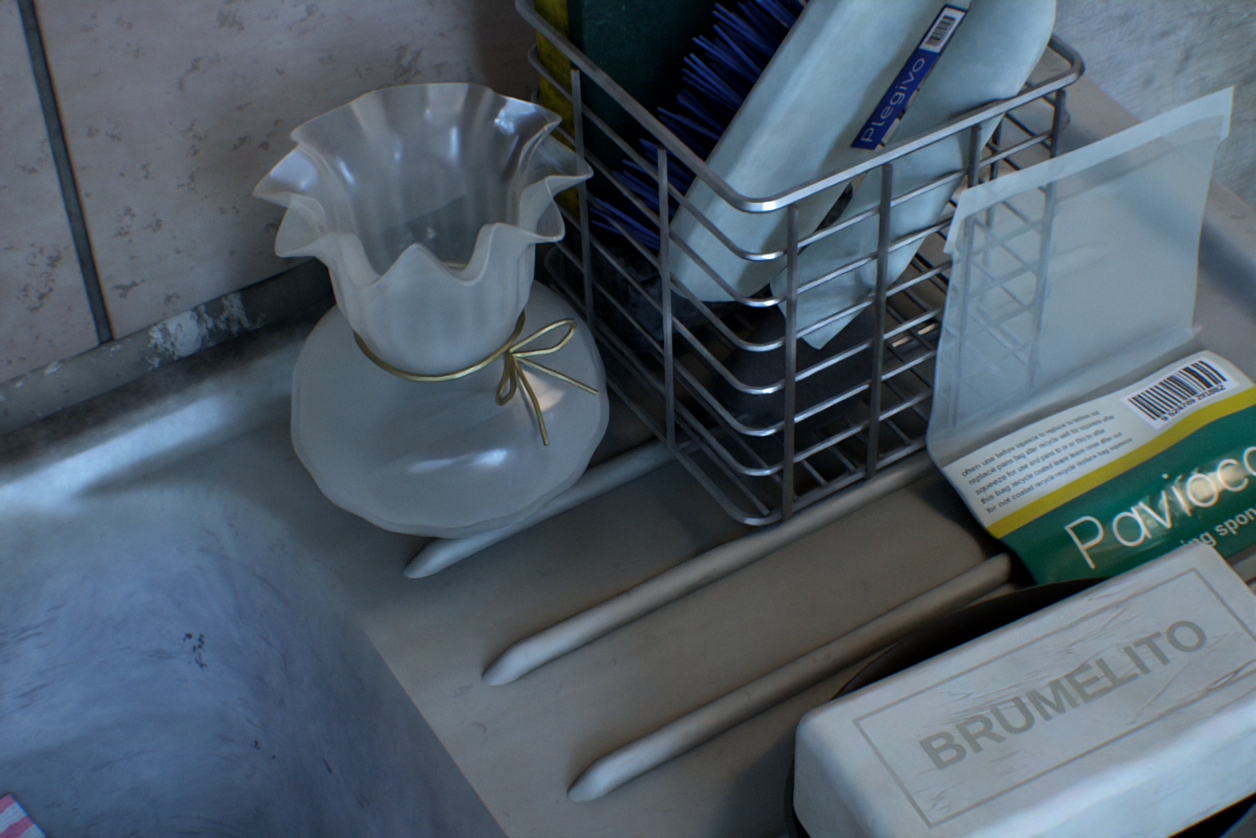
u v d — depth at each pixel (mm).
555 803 581
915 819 491
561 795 583
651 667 613
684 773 586
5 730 693
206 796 728
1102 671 519
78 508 669
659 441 668
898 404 642
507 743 596
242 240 682
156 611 692
